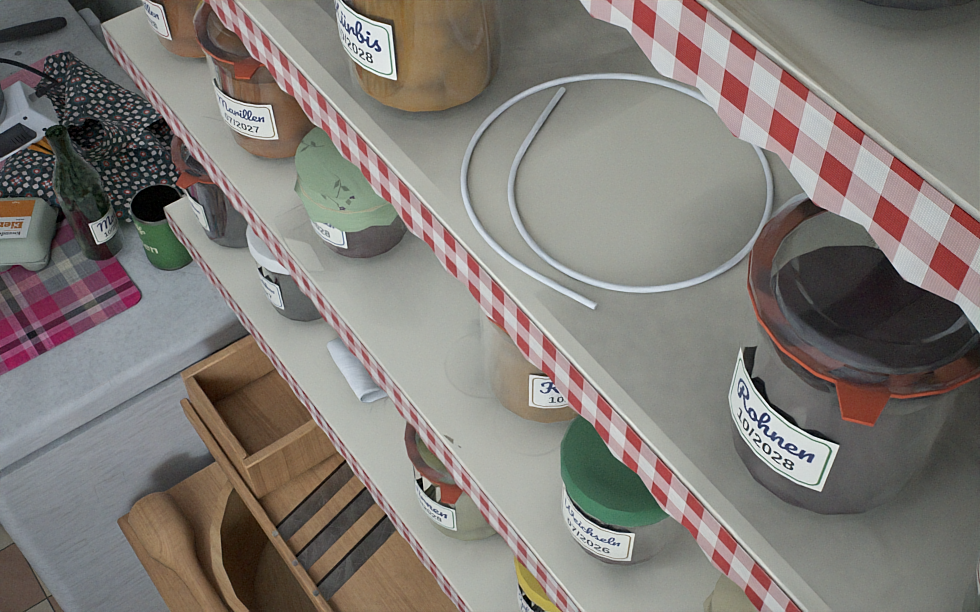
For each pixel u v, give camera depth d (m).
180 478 1.974
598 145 0.770
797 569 0.600
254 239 1.305
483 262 0.716
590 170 0.757
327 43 0.829
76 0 2.487
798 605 0.590
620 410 0.655
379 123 0.784
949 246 0.379
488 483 0.947
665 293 0.700
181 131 1.201
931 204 0.376
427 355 1.018
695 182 0.750
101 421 1.767
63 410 1.706
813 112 0.401
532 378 0.911
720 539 0.624
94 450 1.797
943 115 0.388
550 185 0.751
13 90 1.752
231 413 1.717
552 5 0.849
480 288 0.732
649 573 0.901
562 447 0.849
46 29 2.152
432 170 0.759
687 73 0.449
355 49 0.753
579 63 0.814
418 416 0.990
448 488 1.114
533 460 0.958
